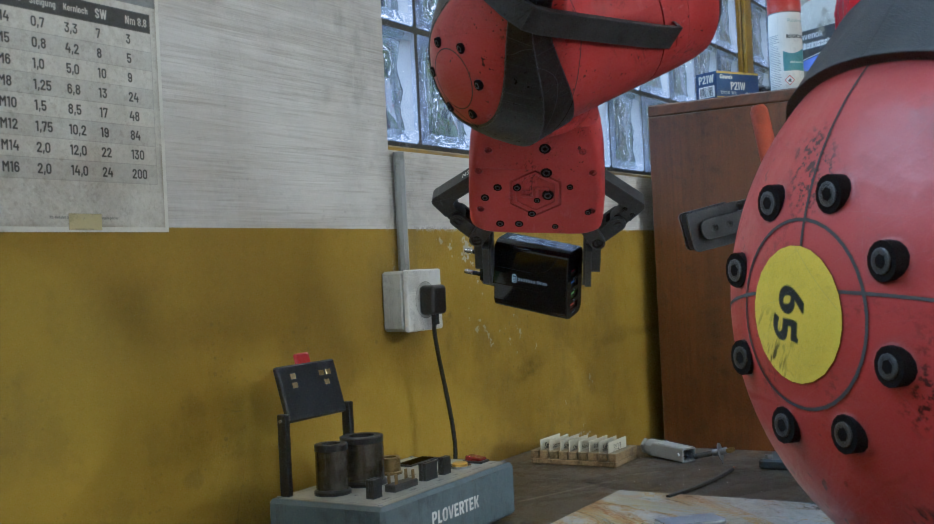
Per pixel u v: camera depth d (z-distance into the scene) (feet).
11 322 3.401
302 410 4.029
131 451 3.774
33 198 3.484
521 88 1.958
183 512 3.962
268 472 4.348
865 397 0.590
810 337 0.614
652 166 7.535
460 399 5.571
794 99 0.732
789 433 0.649
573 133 2.599
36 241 3.490
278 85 4.502
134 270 3.821
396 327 4.997
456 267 5.595
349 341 4.823
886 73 0.624
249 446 4.264
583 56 1.989
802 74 7.242
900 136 0.588
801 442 0.651
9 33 3.438
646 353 7.638
